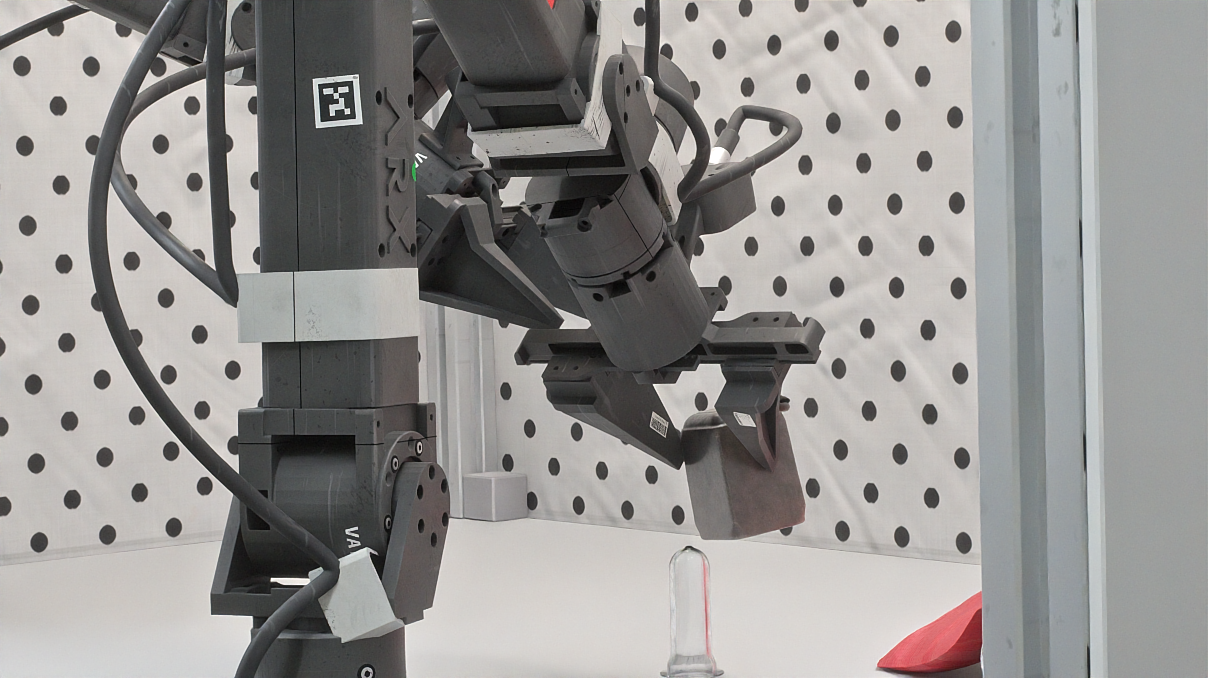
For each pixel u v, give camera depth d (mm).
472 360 2441
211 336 2312
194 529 2305
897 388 2105
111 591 2036
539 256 1673
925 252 2078
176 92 2287
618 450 2335
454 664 1683
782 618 1827
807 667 1640
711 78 2232
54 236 2220
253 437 1189
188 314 2298
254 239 2336
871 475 2129
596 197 1444
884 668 1630
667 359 1500
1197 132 839
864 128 2116
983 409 847
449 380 2427
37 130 2209
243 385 2332
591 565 2107
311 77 1182
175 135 2287
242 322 1190
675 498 2287
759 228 2202
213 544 2295
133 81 1142
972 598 1623
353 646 1165
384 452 1180
